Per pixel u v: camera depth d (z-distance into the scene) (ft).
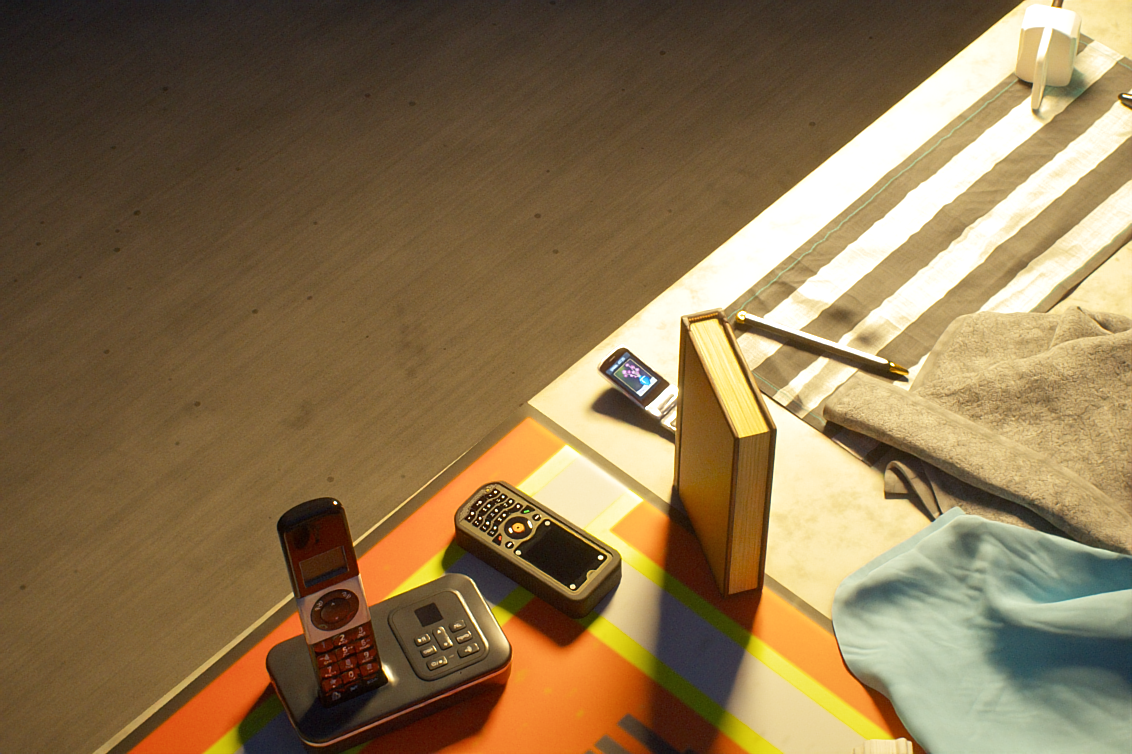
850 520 6.458
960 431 6.491
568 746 6.082
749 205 10.408
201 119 10.796
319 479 9.649
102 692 9.116
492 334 10.045
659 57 10.930
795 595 6.317
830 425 6.634
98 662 9.192
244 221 10.442
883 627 6.243
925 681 6.151
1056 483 6.356
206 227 10.429
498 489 6.452
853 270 6.945
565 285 10.184
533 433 6.643
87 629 9.278
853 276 6.932
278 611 6.337
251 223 10.435
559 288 10.176
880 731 6.080
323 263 10.293
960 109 7.299
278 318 10.128
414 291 10.190
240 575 9.398
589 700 6.156
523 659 6.231
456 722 6.131
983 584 6.215
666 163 10.561
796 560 6.390
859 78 10.819
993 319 6.774
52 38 11.116
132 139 10.739
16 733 9.025
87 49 11.069
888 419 6.532
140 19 11.170
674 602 6.316
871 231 7.027
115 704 9.084
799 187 7.144
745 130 10.659
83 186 10.587
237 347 10.046
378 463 9.685
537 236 10.344
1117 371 6.490
